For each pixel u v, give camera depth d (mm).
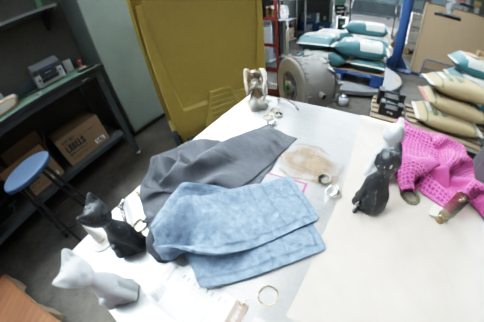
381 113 1440
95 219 182
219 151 349
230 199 285
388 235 234
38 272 823
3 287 608
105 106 1781
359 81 2145
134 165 1489
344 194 294
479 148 1043
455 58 1301
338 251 230
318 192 303
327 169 336
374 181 232
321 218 270
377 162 215
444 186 268
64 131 1235
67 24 1169
